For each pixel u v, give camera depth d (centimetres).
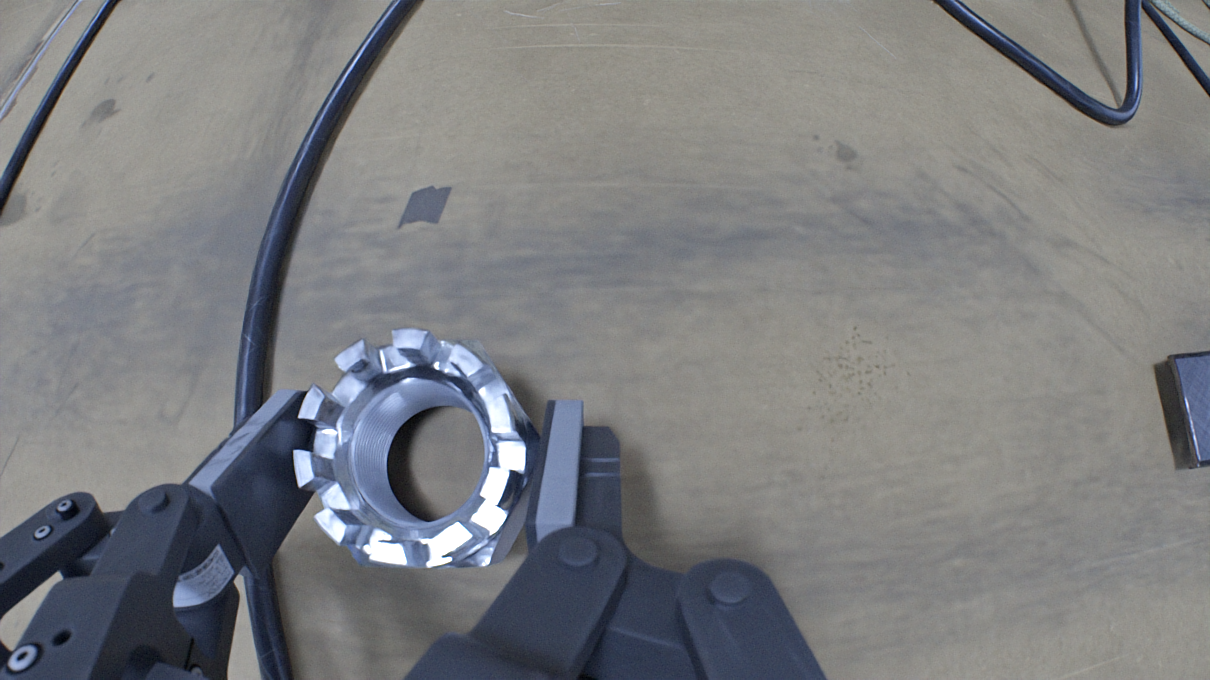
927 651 10.7
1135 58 16.6
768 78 16.9
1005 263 14.7
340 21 18.1
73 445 11.9
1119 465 12.3
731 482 12.3
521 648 5.1
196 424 12.4
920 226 14.8
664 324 13.7
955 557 11.6
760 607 5.6
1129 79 17.1
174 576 5.6
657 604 6.3
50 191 15.4
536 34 17.5
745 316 13.8
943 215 15.2
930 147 16.2
